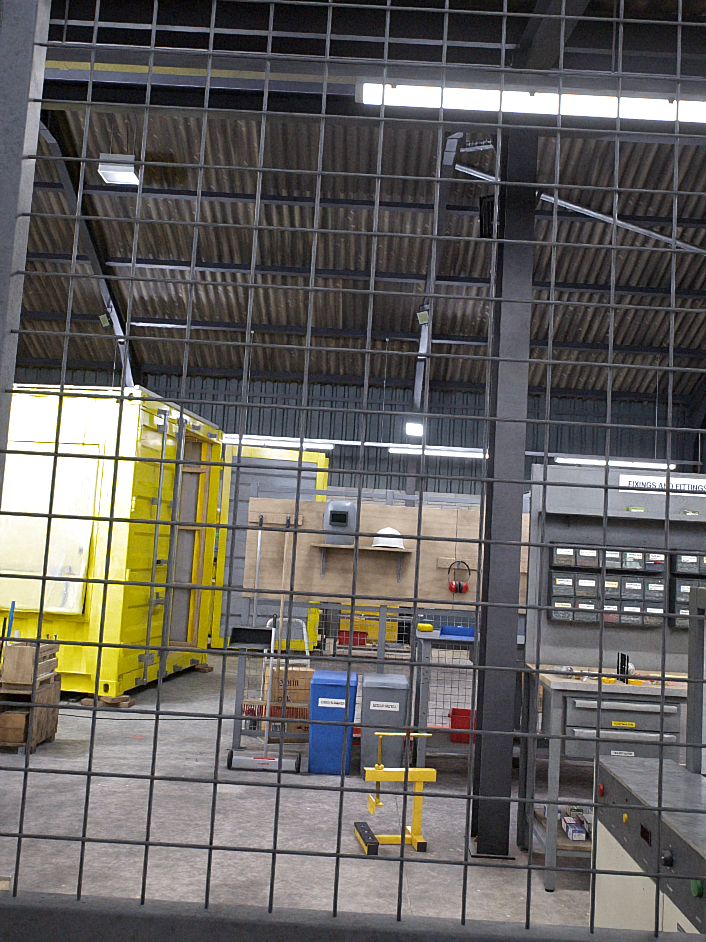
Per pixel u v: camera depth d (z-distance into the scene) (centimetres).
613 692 377.2
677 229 1104.1
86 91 457.9
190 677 894.8
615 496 441.9
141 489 752.8
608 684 373.9
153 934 64.8
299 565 601.1
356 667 1048.1
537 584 437.8
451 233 1128.5
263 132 72.4
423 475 69.3
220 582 954.2
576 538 439.9
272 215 1121.3
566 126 455.2
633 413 1434.6
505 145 466.6
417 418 1381.1
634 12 428.5
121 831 413.5
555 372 1378.1
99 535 730.1
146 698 762.3
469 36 436.9
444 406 1426.7
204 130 72.4
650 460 1274.9
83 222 1095.5
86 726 636.3
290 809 464.2
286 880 364.9
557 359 1347.8
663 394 1404.4
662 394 1404.3
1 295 69.5
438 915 338.5
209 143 1024.5
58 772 67.1
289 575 600.5
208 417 1434.1
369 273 1194.0
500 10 434.3
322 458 993.8
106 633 720.2
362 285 1222.3
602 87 314.5
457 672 1057.3
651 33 435.4
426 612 600.3
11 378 71.2
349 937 64.7
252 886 356.3
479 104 314.9
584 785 551.5
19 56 71.5
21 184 70.9
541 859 409.3
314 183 1072.4
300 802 478.0
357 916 66.7
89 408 744.5
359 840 419.5
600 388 1403.7
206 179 1074.0
